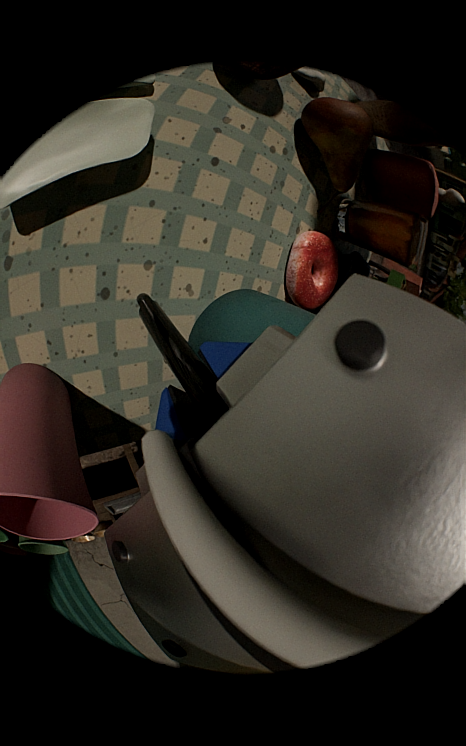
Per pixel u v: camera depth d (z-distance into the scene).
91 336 0.101
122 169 0.051
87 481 0.911
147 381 0.153
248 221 0.125
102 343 0.109
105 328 0.106
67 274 0.070
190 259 0.119
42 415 0.059
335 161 0.090
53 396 0.076
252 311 0.128
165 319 0.082
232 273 0.148
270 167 0.098
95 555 0.505
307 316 0.119
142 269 0.102
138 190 0.067
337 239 0.204
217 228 0.115
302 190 0.129
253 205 0.117
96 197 0.054
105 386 0.127
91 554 0.495
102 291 0.092
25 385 0.059
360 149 0.066
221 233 0.119
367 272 0.270
